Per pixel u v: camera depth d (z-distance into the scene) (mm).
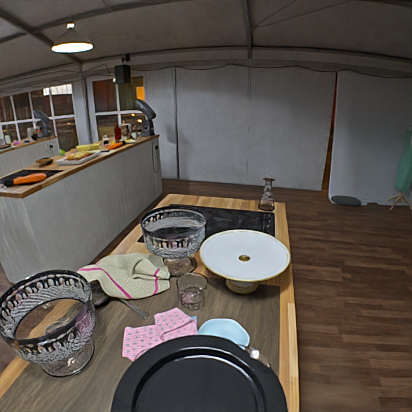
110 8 2543
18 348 374
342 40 2913
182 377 220
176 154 4427
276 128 3862
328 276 2157
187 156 4392
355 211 3386
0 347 1432
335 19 2508
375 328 1595
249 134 4002
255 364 231
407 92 3160
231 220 1133
